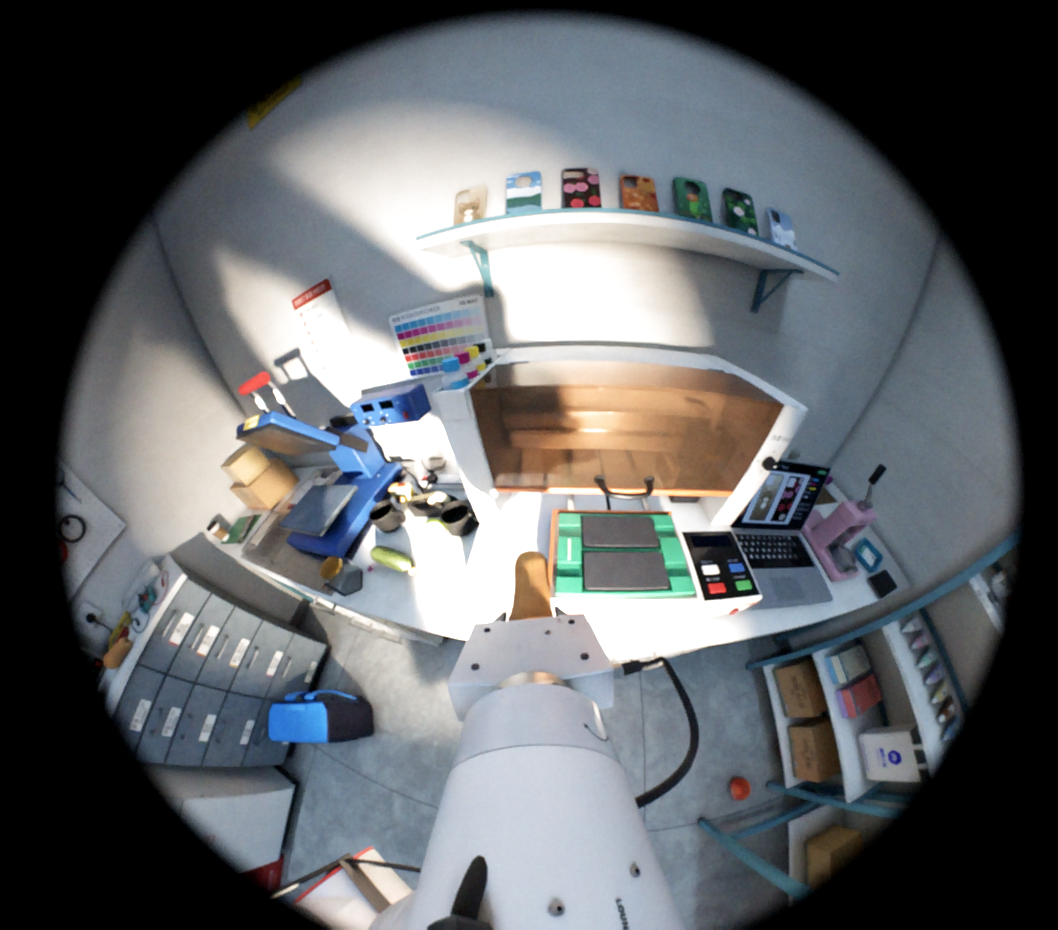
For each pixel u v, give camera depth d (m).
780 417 0.249
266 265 0.311
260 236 0.240
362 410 0.550
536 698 0.082
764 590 0.390
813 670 0.479
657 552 0.369
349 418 0.629
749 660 0.787
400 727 0.706
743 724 0.591
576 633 0.166
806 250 0.232
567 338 0.534
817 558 0.422
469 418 0.318
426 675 0.896
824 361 0.404
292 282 0.375
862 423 0.466
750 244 0.214
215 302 0.325
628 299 0.445
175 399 0.360
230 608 0.455
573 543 0.403
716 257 0.328
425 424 0.763
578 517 0.445
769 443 0.282
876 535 0.409
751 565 0.439
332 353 0.557
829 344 0.365
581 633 0.165
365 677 0.855
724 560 0.380
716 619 0.384
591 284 0.432
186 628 0.272
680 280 0.388
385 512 0.639
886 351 0.282
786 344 0.417
